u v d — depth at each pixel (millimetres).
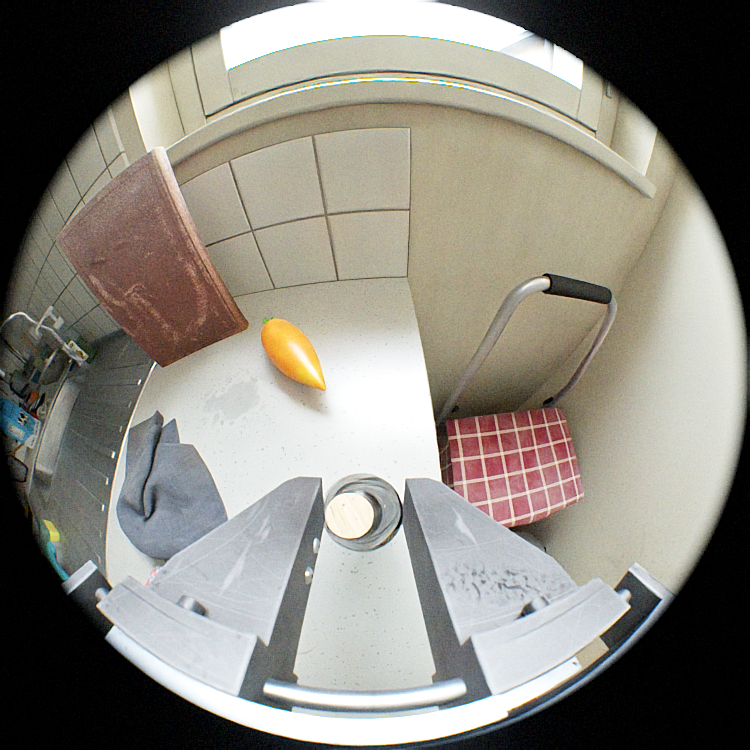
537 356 463
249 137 127
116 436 183
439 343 431
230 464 166
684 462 103
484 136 131
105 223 76
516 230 224
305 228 231
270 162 154
